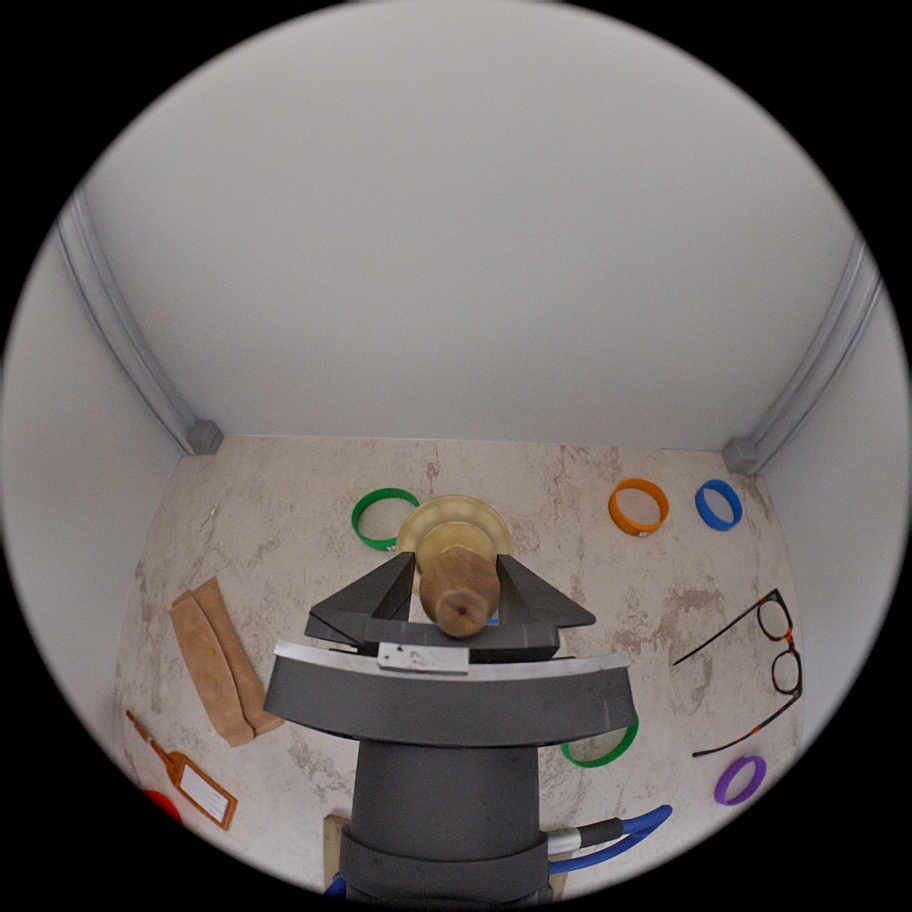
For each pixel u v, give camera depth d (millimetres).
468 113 124
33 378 111
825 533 193
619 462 358
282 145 132
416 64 93
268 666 230
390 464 367
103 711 122
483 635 76
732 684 185
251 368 305
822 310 158
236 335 269
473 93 111
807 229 107
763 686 169
